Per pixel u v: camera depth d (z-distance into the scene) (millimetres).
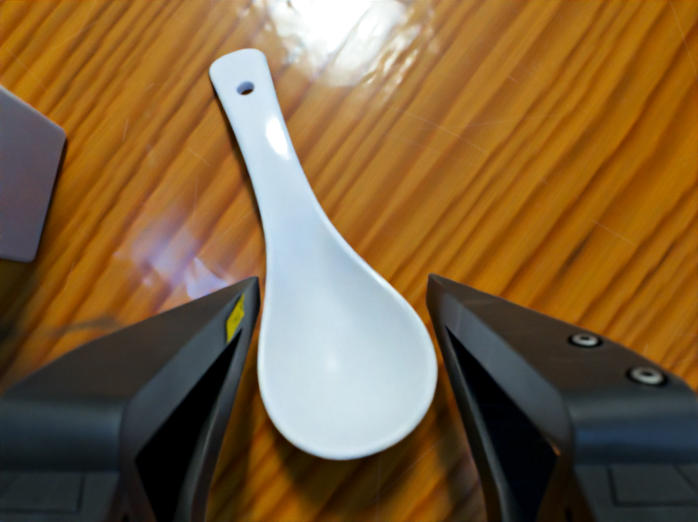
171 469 104
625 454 70
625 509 65
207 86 169
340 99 169
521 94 170
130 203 165
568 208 166
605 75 171
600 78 171
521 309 109
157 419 82
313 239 150
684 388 73
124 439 72
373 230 165
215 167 166
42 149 154
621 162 168
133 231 164
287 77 169
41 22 170
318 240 150
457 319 119
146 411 78
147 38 170
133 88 168
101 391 75
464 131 168
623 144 169
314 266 152
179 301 162
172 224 164
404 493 157
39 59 169
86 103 168
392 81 170
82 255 163
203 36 170
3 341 160
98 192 165
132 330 99
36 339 160
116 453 70
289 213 149
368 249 164
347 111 168
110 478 70
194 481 102
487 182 167
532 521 99
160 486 101
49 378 78
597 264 164
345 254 147
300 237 150
